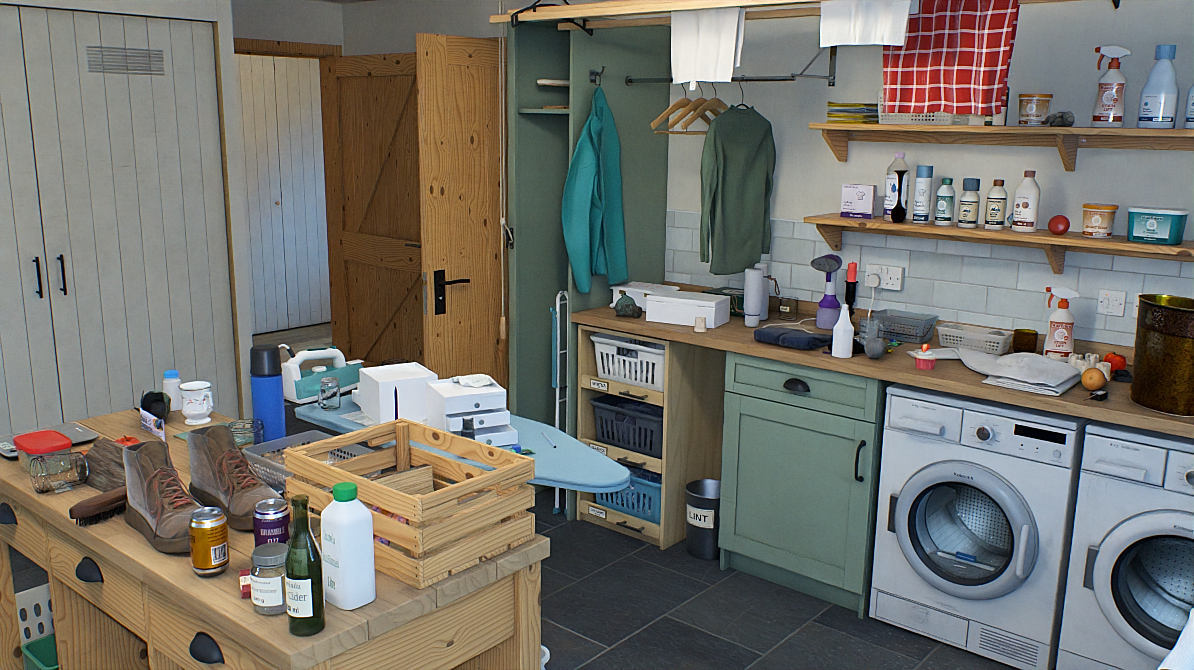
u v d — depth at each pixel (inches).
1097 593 116.22
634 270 174.00
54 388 164.08
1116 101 124.42
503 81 160.97
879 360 133.32
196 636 71.38
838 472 136.64
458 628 74.84
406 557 71.02
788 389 138.13
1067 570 123.38
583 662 126.63
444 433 84.05
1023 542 118.92
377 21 221.60
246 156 297.01
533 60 165.88
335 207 233.13
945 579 128.28
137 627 78.82
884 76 117.57
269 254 307.71
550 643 131.05
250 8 211.89
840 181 156.18
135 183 169.15
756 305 151.85
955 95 112.08
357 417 107.78
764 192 159.07
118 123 165.54
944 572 128.86
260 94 297.46
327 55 227.70
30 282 158.85
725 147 151.16
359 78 220.72
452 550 72.56
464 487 72.55
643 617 138.23
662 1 123.71
